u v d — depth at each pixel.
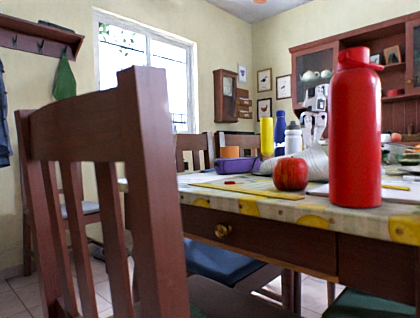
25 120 0.501
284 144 1.305
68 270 0.469
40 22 1.922
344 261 0.452
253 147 1.669
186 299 0.291
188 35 3.132
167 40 3.028
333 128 0.422
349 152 0.403
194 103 3.268
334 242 0.459
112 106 0.298
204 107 3.318
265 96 3.894
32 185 0.509
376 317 0.616
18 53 1.965
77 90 2.257
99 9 2.405
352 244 0.442
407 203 0.429
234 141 1.548
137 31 2.722
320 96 0.776
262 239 0.555
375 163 0.399
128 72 0.254
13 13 1.944
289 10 3.602
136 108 0.252
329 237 0.464
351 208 0.408
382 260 0.414
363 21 3.021
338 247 0.458
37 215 0.515
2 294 1.699
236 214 0.598
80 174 2.196
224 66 3.583
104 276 1.907
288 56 3.635
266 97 3.884
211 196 0.562
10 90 1.932
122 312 0.346
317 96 0.777
